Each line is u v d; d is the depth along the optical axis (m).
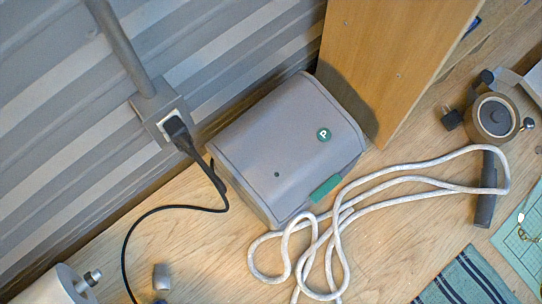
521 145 0.849
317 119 0.708
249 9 0.594
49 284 0.628
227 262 0.789
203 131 0.814
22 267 0.731
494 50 0.918
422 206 0.815
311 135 0.701
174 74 0.622
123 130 0.621
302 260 0.769
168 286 0.754
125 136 0.638
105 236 0.805
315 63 0.966
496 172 0.793
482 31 0.637
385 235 0.799
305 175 0.692
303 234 0.803
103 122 0.599
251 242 0.800
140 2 0.469
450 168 0.837
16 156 0.486
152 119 0.559
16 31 0.354
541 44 0.927
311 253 0.774
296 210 0.722
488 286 0.760
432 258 0.783
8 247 0.638
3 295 0.759
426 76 0.568
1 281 0.711
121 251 0.796
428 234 0.798
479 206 0.781
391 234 0.799
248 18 0.645
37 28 0.367
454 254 0.784
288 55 0.810
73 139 0.585
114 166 0.687
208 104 0.773
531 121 0.817
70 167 0.597
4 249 0.634
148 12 0.479
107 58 0.476
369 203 0.819
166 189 0.833
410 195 0.813
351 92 0.792
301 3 0.677
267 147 0.693
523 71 0.904
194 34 0.555
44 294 0.620
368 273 0.778
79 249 0.854
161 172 0.832
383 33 0.587
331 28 0.699
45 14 0.363
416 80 0.594
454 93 0.887
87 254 0.794
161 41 0.520
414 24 0.518
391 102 0.694
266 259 0.790
